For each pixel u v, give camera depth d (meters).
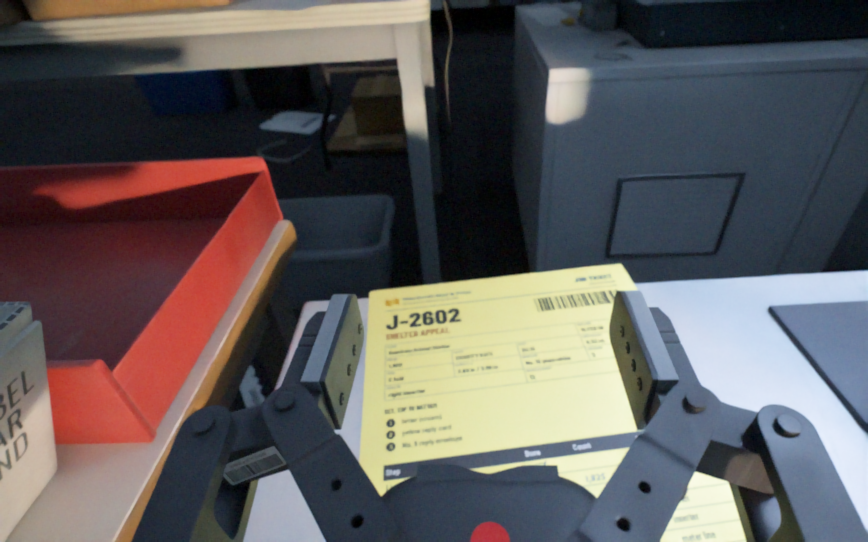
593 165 0.989
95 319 0.365
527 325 0.348
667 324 0.139
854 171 0.988
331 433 0.109
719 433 0.110
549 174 1.002
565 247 1.117
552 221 1.073
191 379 0.322
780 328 0.334
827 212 1.049
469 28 4.058
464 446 0.272
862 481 0.246
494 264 1.385
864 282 0.368
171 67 0.787
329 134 2.261
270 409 0.115
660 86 0.890
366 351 0.334
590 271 0.394
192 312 0.326
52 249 0.448
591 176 1.004
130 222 0.482
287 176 1.918
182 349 0.314
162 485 0.101
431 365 0.321
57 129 2.498
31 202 0.471
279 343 0.513
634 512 0.087
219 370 0.340
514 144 1.612
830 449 0.261
